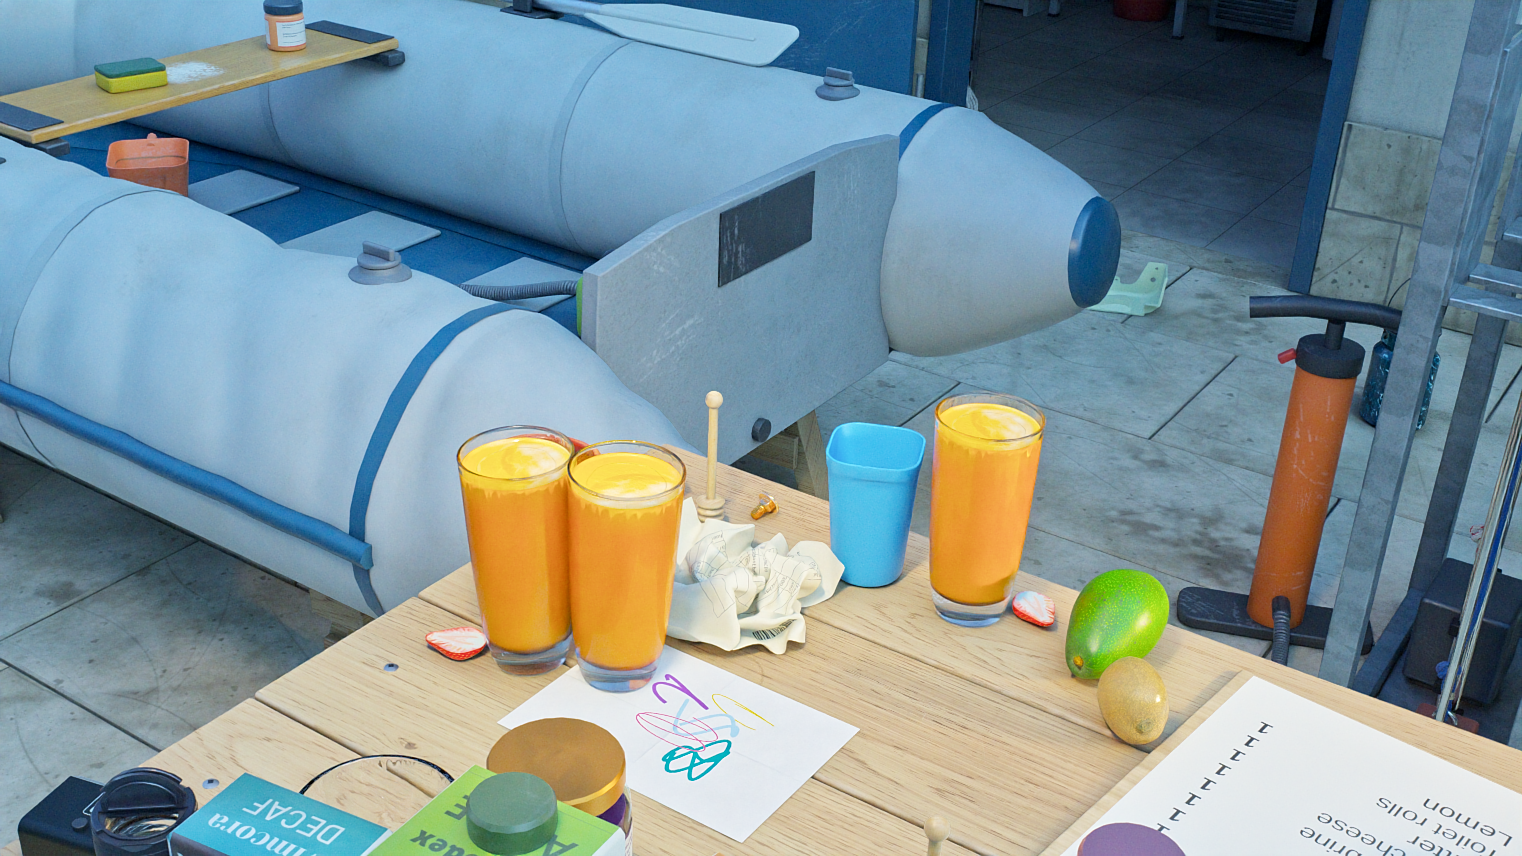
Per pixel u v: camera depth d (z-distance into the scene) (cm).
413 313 182.4
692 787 95.4
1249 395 343.7
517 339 179.1
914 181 249.1
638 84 276.5
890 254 250.1
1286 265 410.6
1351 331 375.6
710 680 104.6
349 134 307.8
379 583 176.6
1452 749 101.3
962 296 250.7
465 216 307.7
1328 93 373.8
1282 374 353.5
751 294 222.2
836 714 102.1
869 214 243.6
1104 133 503.7
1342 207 381.8
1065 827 93.6
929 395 337.9
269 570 271.4
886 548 112.8
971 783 96.7
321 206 315.9
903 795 95.5
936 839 77.0
